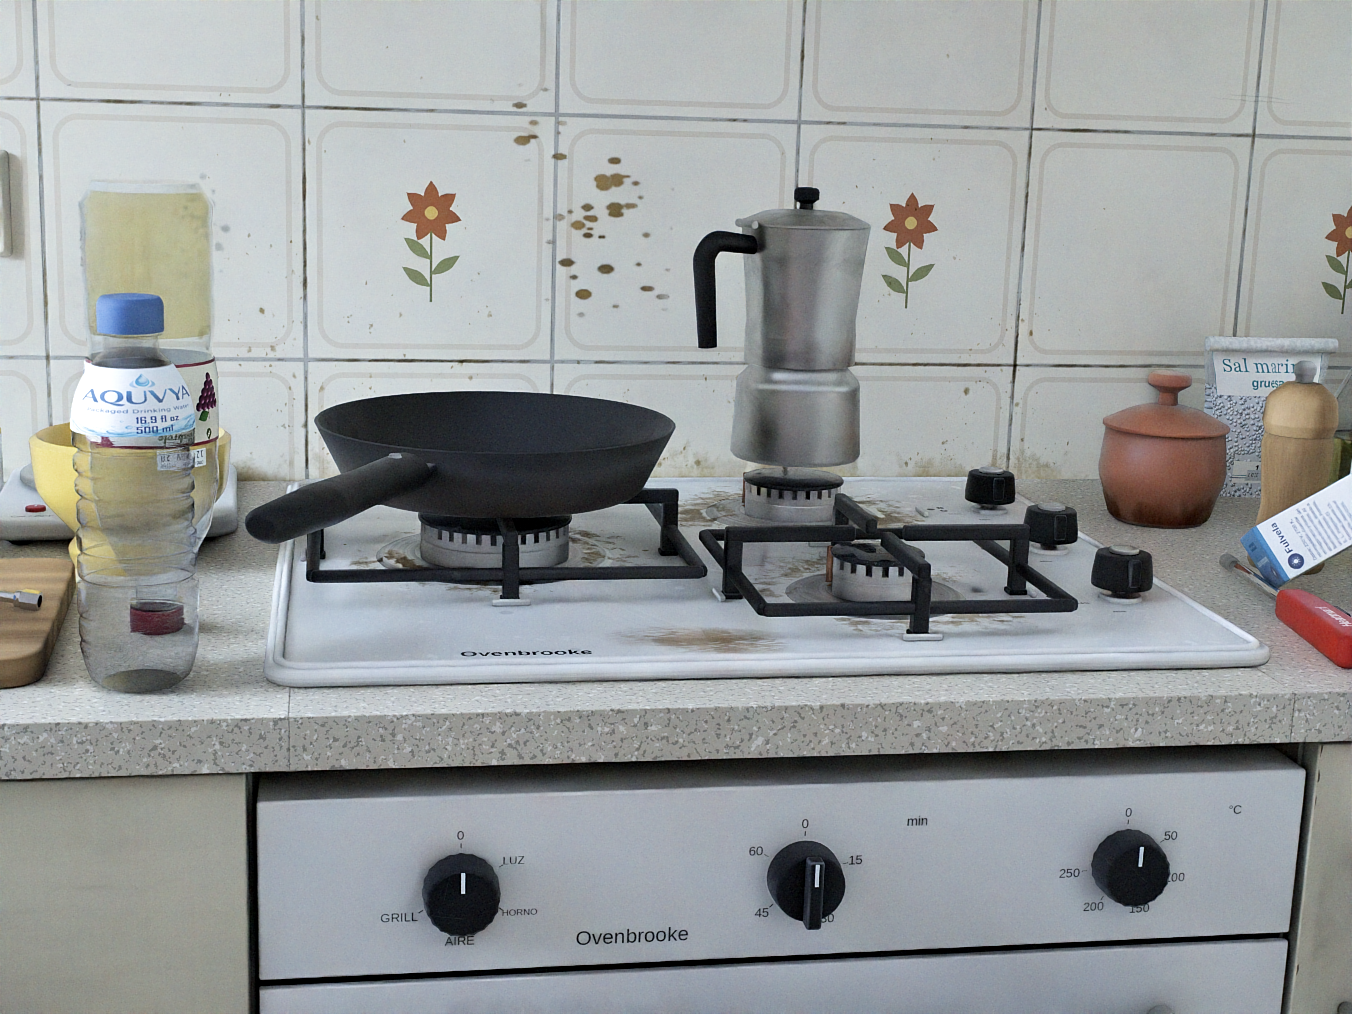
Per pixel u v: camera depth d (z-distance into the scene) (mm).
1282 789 1103
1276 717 1083
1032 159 1607
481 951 1040
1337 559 1407
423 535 1271
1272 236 1658
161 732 976
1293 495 1347
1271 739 1085
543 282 1560
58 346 1506
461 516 1192
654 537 1362
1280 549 1271
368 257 1532
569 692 1039
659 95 1543
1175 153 1627
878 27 1561
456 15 1503
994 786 1071
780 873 1041
